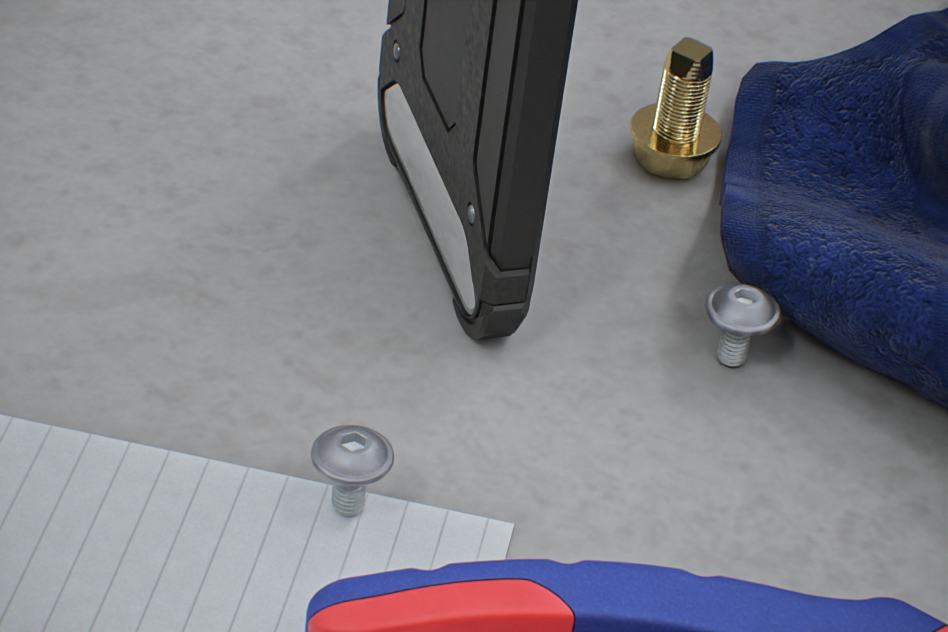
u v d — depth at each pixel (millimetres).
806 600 391
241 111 500
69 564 400
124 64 508
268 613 396
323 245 470
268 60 514
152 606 395
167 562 402
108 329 445
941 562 422
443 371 446
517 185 421
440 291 463
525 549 414
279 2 531
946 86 481
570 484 427
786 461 437
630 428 440
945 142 476
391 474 424
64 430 423
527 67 404
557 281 469
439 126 452
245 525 411
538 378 447
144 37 516
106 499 412
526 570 389
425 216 472
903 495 434
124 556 402
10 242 460
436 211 465
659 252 479
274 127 497
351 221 476
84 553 402
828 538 424
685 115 489
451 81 442
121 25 518
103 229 466
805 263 446
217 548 406
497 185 423
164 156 485
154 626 391
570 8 398
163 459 420
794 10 551
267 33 522
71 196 473
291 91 507
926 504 433
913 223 484
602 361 453
